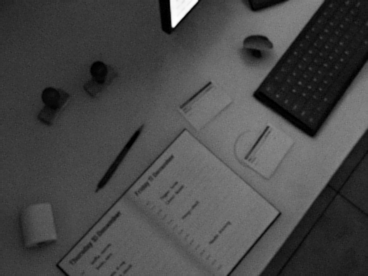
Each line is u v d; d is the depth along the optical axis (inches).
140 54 46.64
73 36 46.85
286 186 43.87
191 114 45.20
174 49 46.91
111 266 40.88
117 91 45.58
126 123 44.81
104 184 42.90
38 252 41.56
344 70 46.33
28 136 44.14
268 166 44.18
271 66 46.84
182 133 44.11
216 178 43.16
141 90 45.70
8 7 47.38
